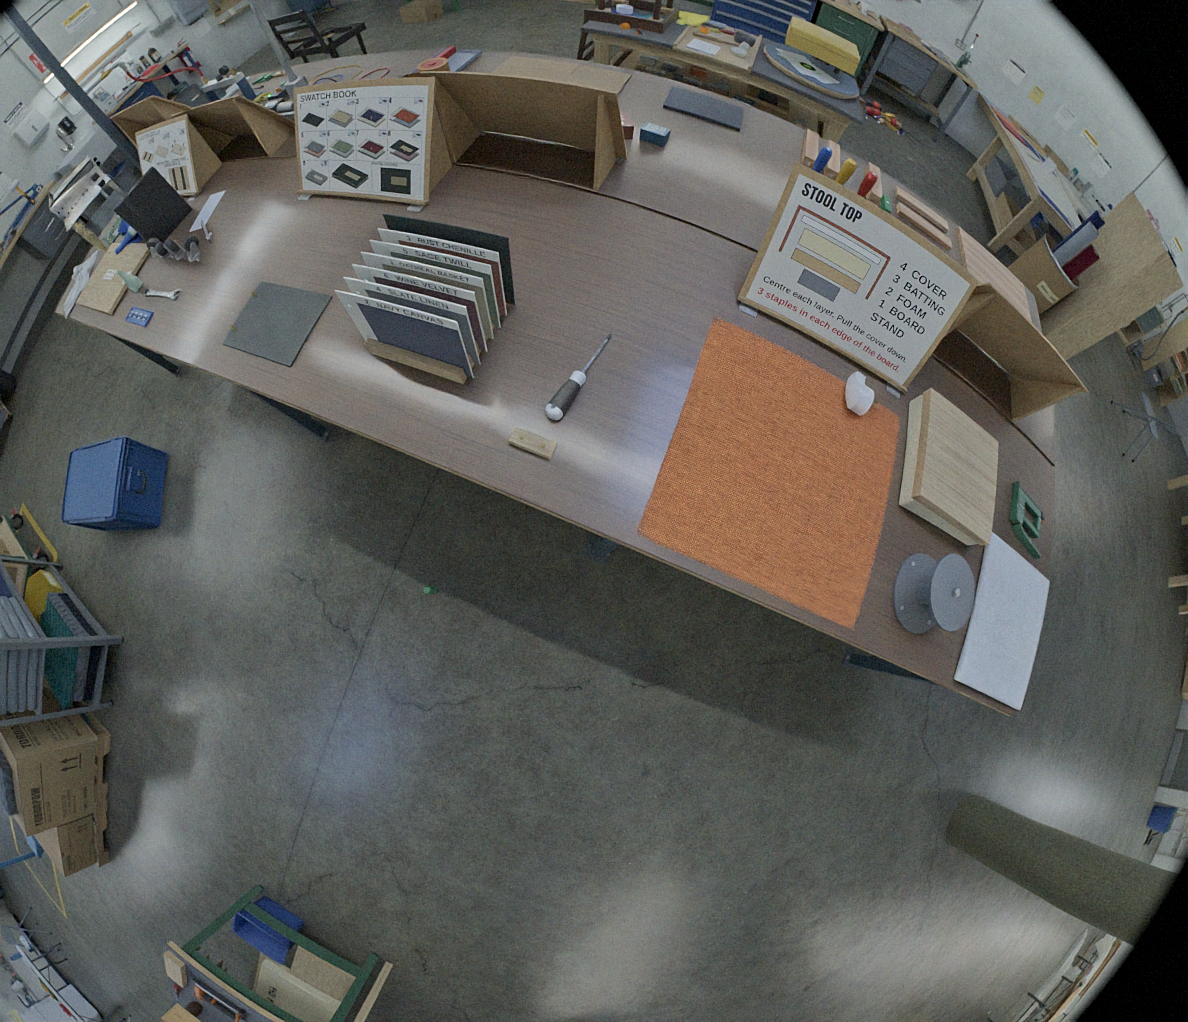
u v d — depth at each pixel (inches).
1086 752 46.08
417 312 26.26
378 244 27.59
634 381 32.34
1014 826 35.02
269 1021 29.51
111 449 59.80
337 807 61.34
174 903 58.68
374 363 33.93
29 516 75.06
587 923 56.08
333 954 51.51
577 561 64.51
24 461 78.24
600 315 33.26
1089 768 44.49
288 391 34.21
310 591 66.39
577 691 62.02
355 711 63.44
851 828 54.82
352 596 65.86
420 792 61.14
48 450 77.13
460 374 31.67
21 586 63.11
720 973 51.90
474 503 66.56
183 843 61.10
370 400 33.48
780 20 64.51
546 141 36.71
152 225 36.26
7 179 41.31
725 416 31.50
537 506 31.81
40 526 74.07
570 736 61.16
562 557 64.72
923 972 42.99
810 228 25.30
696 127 36.30
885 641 28.35
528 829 59.40
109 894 58.76
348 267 35.65
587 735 61.03
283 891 59.13
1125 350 59.29
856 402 29.15
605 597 63.58
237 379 34.89
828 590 29.26
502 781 60.76
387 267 28.24
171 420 73.22
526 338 33.34
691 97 36.70
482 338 31.21
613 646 62.58
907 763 55.52
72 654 56.58
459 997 54.20
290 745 63.19
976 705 55.25
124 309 38.53
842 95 49.73
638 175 35.34
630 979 53.28
